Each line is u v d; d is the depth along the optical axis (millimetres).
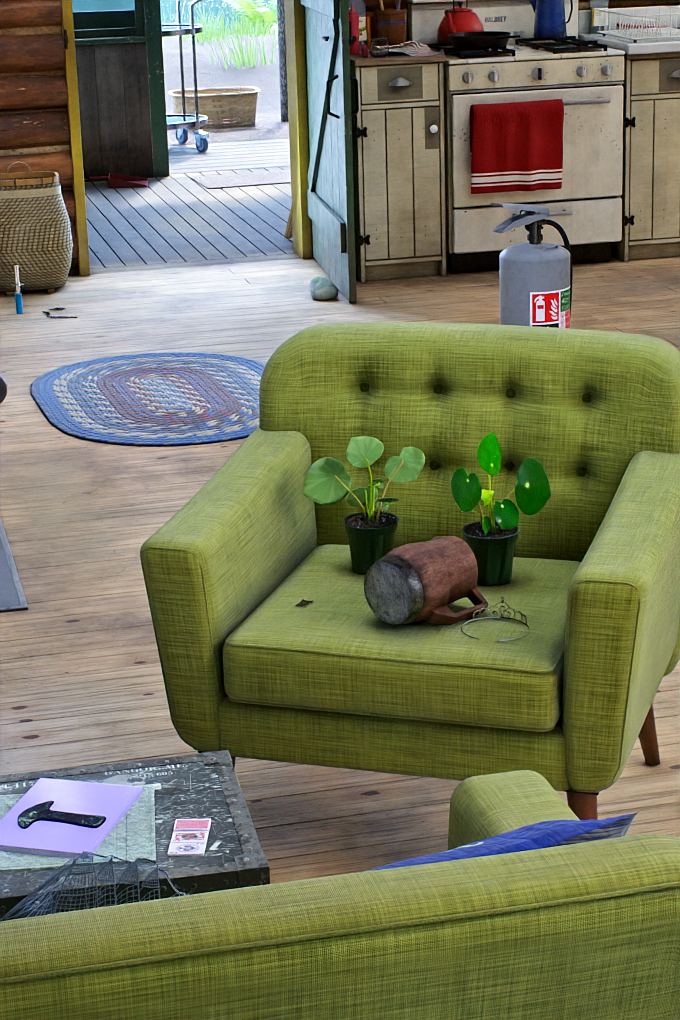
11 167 8713
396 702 3375
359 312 8029
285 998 1741
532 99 8477
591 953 1805
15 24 8568
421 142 8466
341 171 8114
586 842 1877
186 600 3447
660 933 1819
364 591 3459
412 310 8035
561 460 3782
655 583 3290
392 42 8703
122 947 1706
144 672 4532
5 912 2898
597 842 1869
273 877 3603
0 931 1728
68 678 4512
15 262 8482
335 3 7858
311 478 3692
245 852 3000
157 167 11612
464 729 3384
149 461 6125
